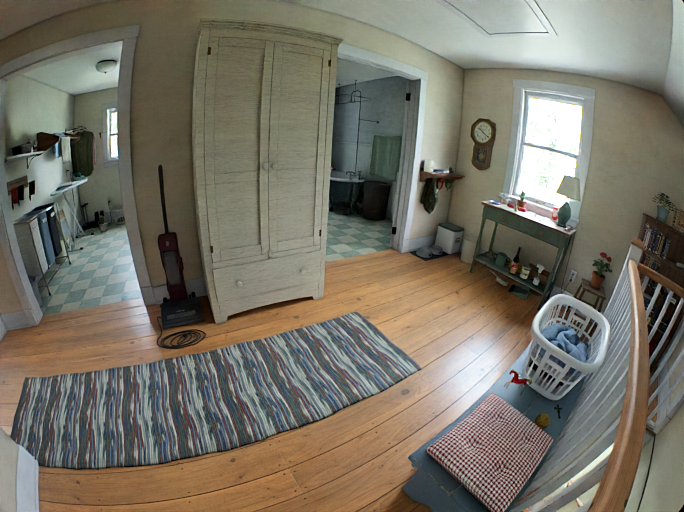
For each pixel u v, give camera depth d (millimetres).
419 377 1445
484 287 2476
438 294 2334
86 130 2994
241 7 1353
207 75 1167
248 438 1021
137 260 1700
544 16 893
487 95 2490
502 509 373
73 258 2413
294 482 850
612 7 378
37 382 849
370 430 1120
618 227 1518
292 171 1666
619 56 755
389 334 1815
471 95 2675
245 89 1315
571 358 608
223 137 1371
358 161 4897
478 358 1568
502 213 2320
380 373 1472
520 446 534
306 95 1510
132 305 1813
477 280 2614
